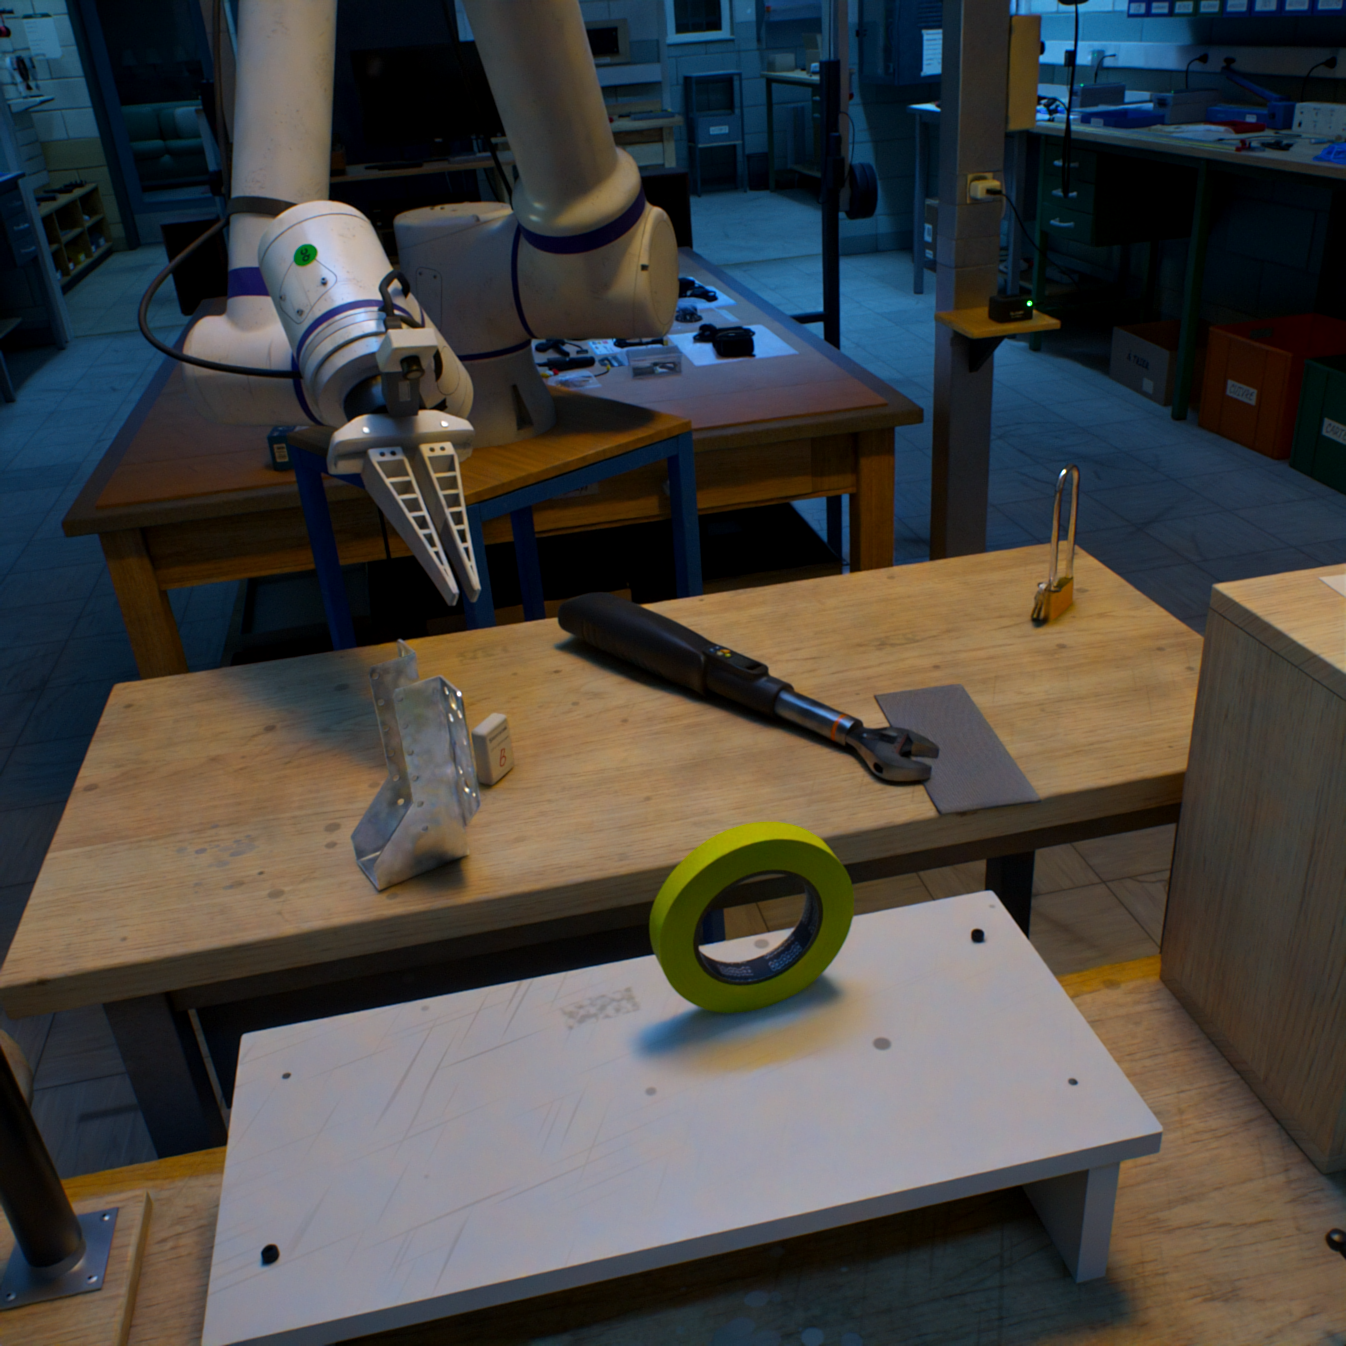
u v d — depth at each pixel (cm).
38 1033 210.4
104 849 93.7
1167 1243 75.6
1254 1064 84.6
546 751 101.7
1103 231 489.0
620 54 704.5
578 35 135.2
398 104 488.7
